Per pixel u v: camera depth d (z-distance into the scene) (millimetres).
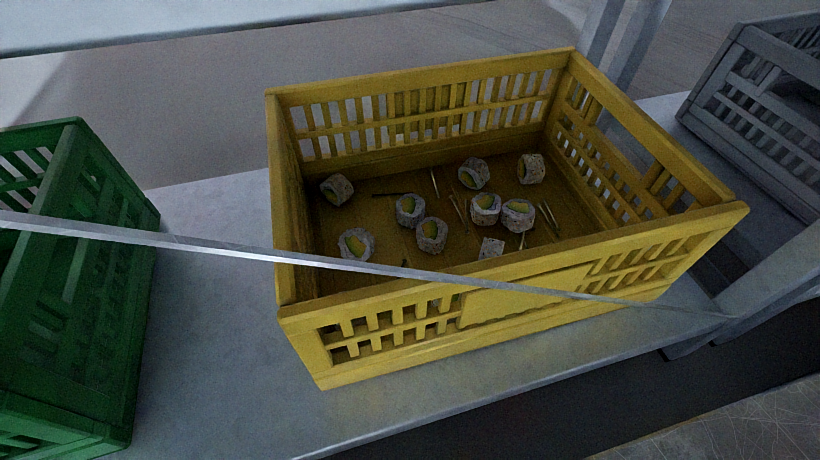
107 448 335
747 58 599
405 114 499
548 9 1297
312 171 529
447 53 1104
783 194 538
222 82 1001
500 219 513
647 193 413
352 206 530
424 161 569
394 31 1189
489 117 542
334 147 510
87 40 62
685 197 590
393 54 1099
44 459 314
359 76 447
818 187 559
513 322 378
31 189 756
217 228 520
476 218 502
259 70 1040
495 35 1176
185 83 997
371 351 352
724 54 573
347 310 266
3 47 60
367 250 447
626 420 501
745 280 414
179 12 63
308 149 836
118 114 911
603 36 553
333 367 344
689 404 514
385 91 462
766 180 555
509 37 1168
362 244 446
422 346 362
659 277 404
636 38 576
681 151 367
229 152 828
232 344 419
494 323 371
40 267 298
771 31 565
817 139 490
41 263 300
